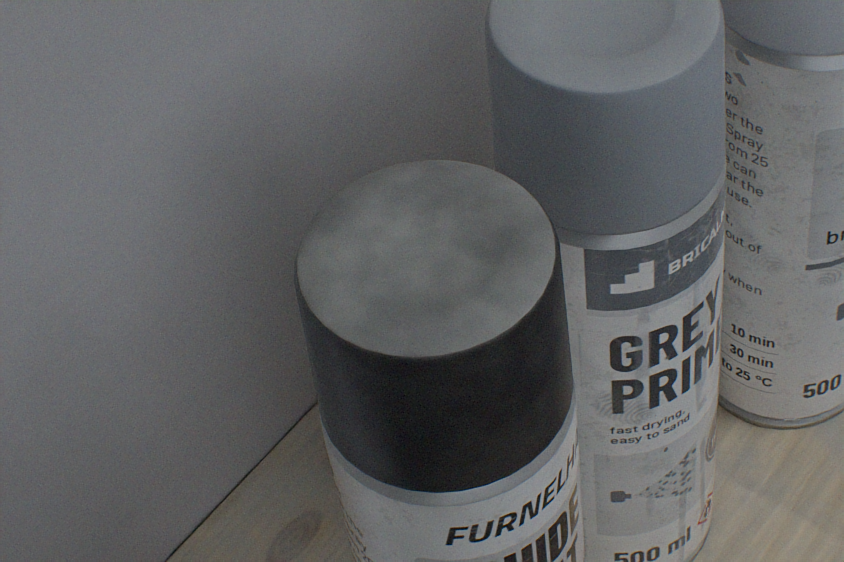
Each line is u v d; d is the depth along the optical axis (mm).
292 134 621
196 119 575
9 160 513
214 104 579
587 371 551
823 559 646
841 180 581
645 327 534
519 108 483
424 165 454
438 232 441
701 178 502
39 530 602
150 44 541
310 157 636
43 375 568
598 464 587
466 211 444
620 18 481
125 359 600
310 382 704
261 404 682
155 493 650
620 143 477
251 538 675
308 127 627
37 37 500
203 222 602
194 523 680
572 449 481
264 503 684
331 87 628
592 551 628
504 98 487
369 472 460
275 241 642
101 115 537
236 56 577
